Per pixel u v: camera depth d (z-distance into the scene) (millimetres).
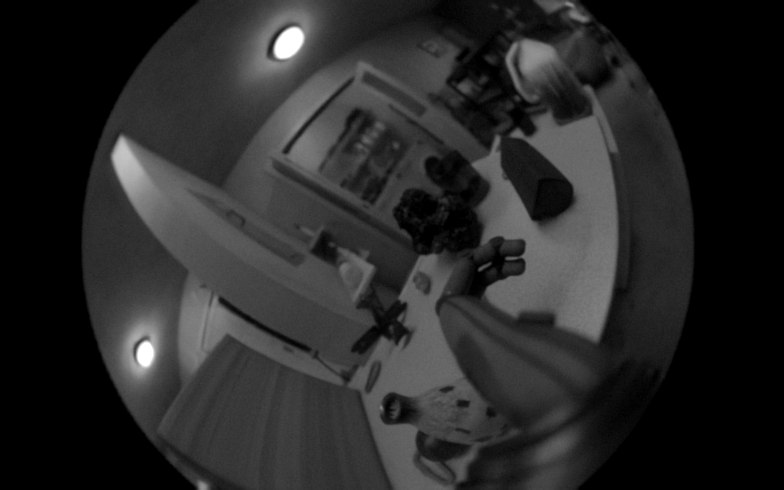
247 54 595
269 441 128
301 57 1147
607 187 111
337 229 1800
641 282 270
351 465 150
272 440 133
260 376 244
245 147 1444
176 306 1108
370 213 1582
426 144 2428
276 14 431
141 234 485
